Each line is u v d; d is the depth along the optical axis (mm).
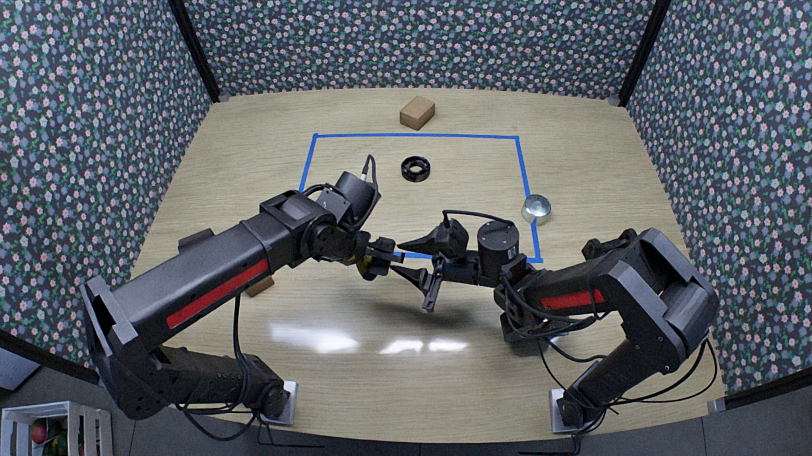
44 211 510
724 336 592
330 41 969
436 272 592
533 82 1045
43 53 455
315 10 884
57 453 1007
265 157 962
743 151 552
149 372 261
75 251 593
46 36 451
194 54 960
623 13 804
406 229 818
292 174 922
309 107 1070
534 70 1008
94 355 269
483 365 648
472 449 1184
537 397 608
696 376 590
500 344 668
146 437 1189
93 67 593
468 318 701
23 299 455
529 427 580
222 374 399
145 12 720
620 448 1126
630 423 561
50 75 484
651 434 1136
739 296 561
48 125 501
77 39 531
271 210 390
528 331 648
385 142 969
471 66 1020
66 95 534
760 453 988
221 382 394
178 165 965
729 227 603
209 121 1071
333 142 979
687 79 713
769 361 454
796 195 420
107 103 656
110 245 701
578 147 944
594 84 1019
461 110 1034
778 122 449
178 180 936
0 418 1134
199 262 314
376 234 813
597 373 411
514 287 519
